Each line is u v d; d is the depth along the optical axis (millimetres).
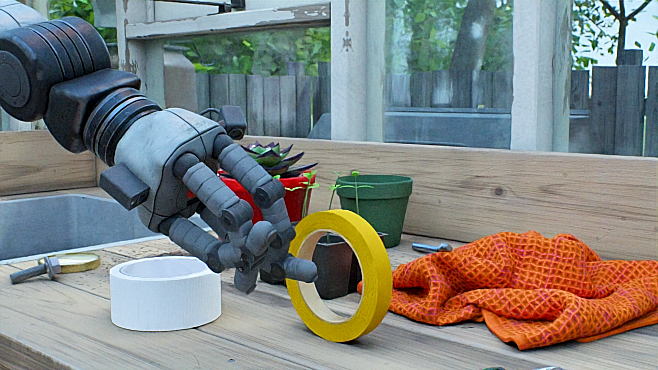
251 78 4845
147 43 1703
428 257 713
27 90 588
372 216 1017
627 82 3750
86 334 676
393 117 1808
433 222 1102
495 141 1578
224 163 566
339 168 1218
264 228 524
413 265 724
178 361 607
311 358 613
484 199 1040
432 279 700
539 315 664
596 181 929
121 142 567
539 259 720
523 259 727
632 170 898
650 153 3707
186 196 576
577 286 713
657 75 3651
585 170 938
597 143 1754
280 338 663
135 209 1424
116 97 579
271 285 843
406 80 4671
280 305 765
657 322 697
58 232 1556
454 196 1073
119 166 560
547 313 660
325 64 5193
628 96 3752
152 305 679
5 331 686
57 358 616
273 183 563
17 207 1495
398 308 722
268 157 934
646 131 3710
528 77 1018
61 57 593
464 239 1068
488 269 707
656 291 718
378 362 603
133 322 685
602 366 591
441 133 1681
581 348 632
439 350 630
